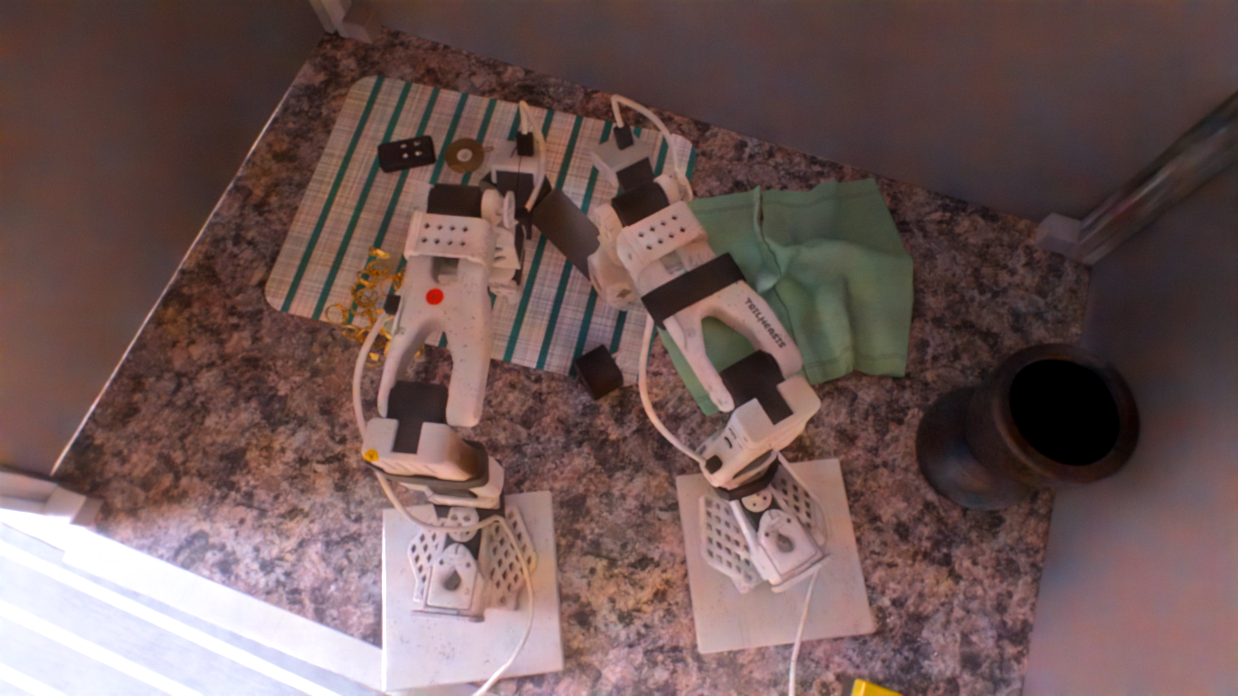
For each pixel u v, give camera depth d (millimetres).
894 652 634
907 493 679
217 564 657
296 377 715
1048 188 720
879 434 697
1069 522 639
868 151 762
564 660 631
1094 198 711
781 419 440
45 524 1443
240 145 780
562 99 823
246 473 684
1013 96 633
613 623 641
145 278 714
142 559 661
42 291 612
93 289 661
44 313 621
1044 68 597
